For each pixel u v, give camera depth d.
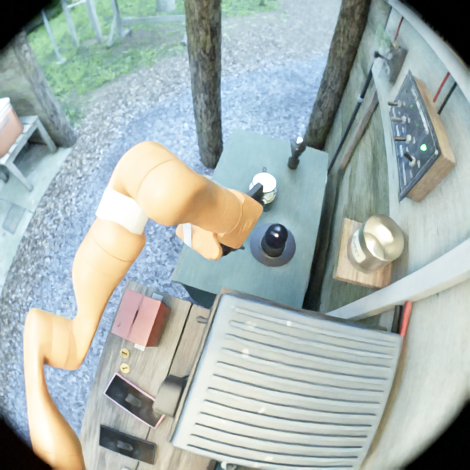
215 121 1.372
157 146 0.286
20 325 1.295
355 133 0.820
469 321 0.148
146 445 0.445
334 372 0.220
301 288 0.814
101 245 0.277
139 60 2.423
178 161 0.277
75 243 1.567
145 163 0.267
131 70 2.330
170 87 2.146
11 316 1.315
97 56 2.538
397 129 0.346
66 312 1.360
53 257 1.499
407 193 0.294
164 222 0.283
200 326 0.580
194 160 1.784
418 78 0.291
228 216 0.407
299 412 0.201
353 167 0.860
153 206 0.261
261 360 0.224
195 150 1.826
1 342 1.225
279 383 0.219
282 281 0.824
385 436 0.187
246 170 0.991
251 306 0.250
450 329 0.173
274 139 1.057
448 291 0.198
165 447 0.453
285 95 2.093
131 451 0.433
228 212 0.403
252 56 2.386
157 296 0.604
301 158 1.018
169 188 0.256
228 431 0.199
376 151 0.640
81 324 0.332
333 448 0.180
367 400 0.204
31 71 1.109
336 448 0.180
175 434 0.197
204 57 0.970
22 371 1.170
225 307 0.249
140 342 0.475
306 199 0.941
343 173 1.015
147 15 3.213
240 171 0.989
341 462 0.174
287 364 0.226
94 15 2.294
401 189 0.312
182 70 2.270
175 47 2.517
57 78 2.365
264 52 2.432
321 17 3.210
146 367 0.538
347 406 0.204
